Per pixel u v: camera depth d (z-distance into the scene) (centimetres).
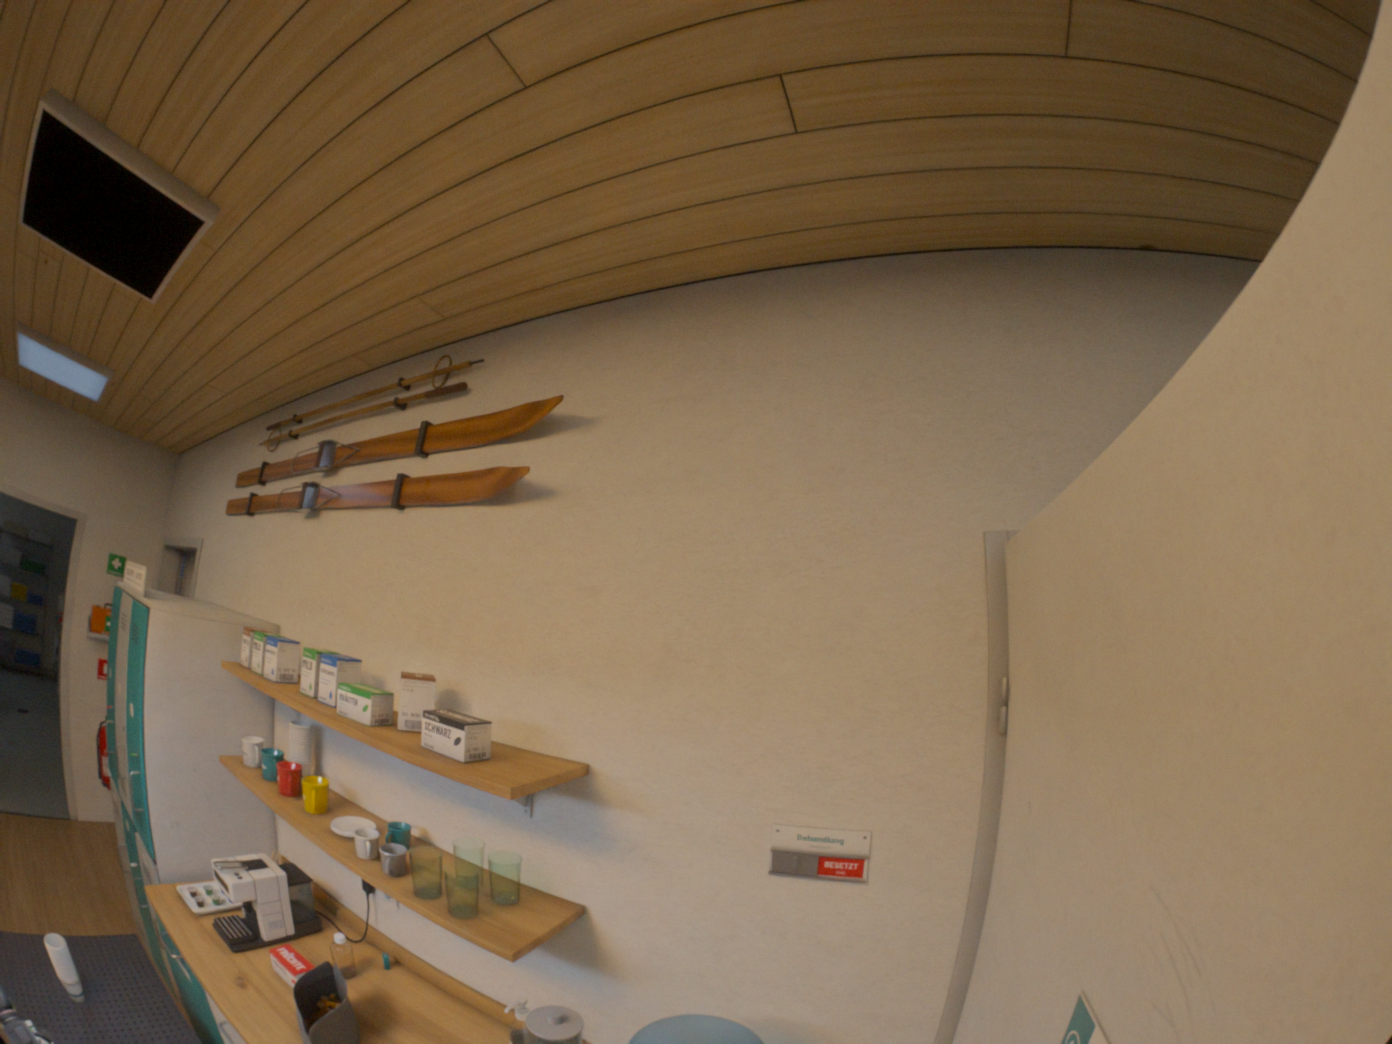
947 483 83.6
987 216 82.5
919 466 86.1
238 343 130.2
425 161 75.9
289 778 97.8
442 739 81.8
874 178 79.2
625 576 100.1
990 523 79.1
